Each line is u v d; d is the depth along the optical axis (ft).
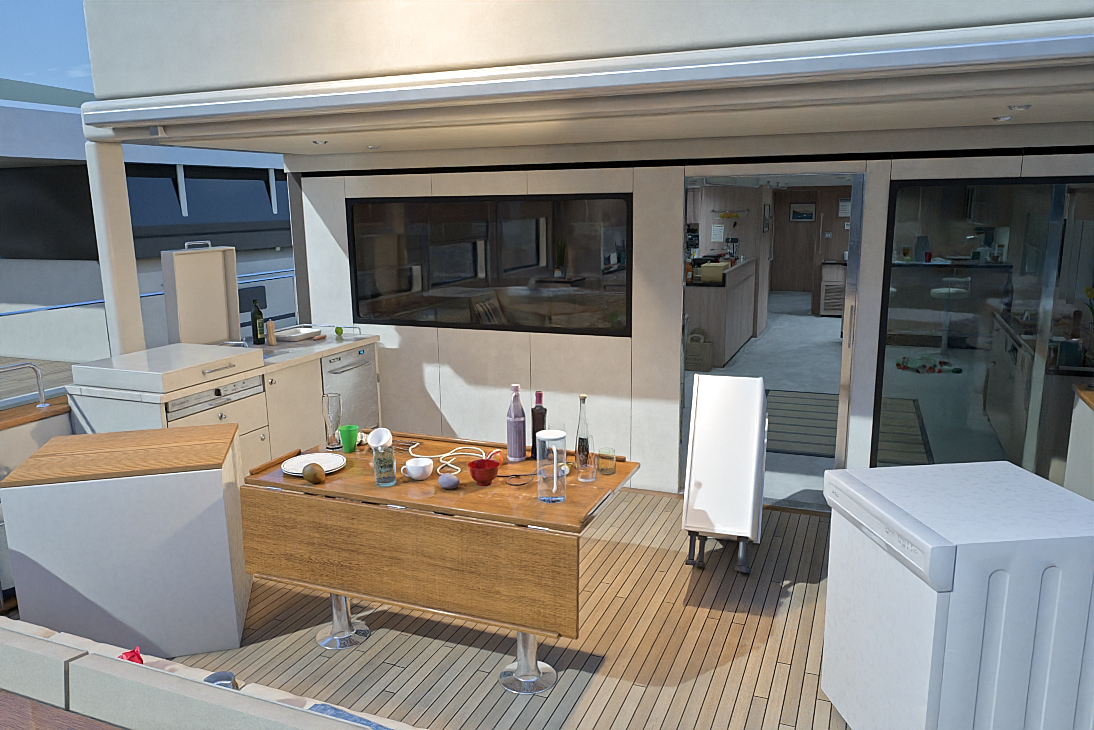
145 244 22.785
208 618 10.577
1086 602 7.121
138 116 12.500
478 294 25.861
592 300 25.526
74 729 4.983
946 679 7.127
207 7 12.499
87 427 13.156
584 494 9.577
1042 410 14.059
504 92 10.159
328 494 9.883
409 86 10.693
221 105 11.859
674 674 10.025
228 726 5.177
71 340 22.725
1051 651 7.191
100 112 12.784
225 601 10.589
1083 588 7.088
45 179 23.343
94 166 13.918
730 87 9.549
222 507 10.337
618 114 10.794
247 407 14.183
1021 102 9.729
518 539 8.855
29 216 23.316
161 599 10.375
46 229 22.953
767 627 11.088
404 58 11.399
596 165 15.507
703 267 27.898
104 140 13.769
